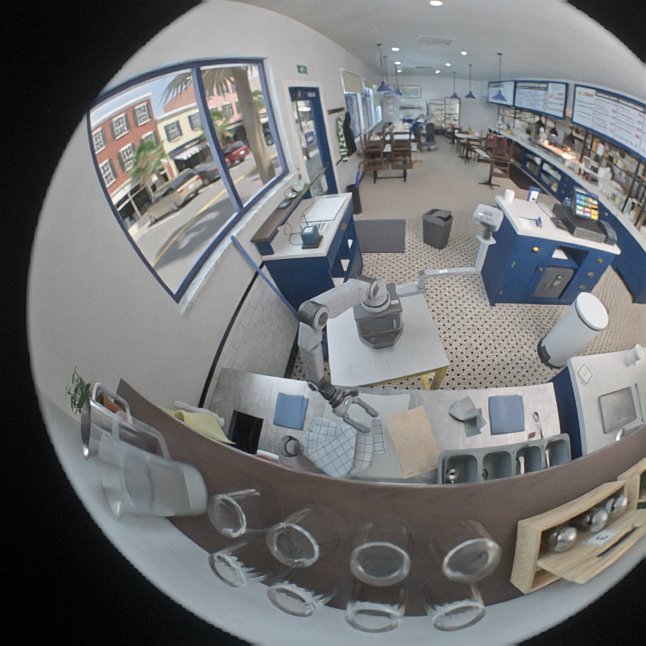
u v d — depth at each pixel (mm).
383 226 3153
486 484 236
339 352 1063
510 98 3901
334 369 1011
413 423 770
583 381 748
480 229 3010
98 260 277
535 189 1578
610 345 1679
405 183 4183
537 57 1176
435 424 762
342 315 1197
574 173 2874
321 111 1969
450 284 2382
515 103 3822
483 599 92
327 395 654
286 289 1645
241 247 1094
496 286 1977
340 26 1037
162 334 634
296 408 823
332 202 1725
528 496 207
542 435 658
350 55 2367
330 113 2168
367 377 978
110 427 136
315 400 850
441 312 2168
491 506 212
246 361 1258
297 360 1959
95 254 257
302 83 1332
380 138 3271
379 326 980
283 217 1382
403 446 717
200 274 889
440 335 2015
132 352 460
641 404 553
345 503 237
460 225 3086
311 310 534
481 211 659
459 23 871
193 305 831
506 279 1836
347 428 749
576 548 78
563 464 224
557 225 1417
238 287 1186
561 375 899
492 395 803
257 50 594
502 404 759
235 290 1159
